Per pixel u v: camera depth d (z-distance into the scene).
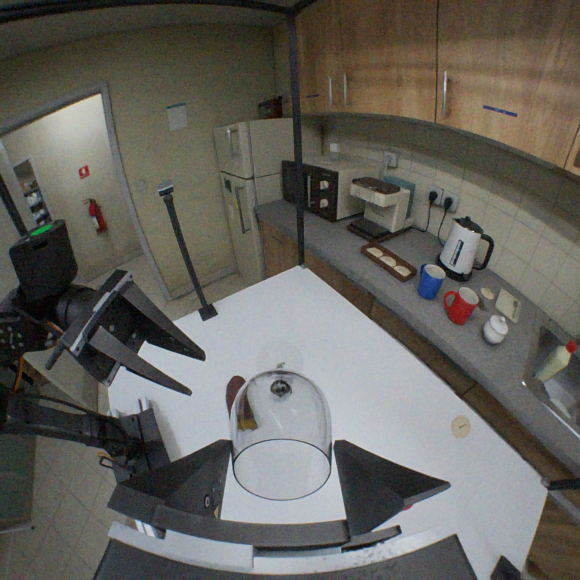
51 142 1.186
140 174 1.310
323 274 1.066
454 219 0.702
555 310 0.489
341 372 0.593
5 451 0.450
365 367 0.597
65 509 0.483
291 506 0.330
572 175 0.224
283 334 0.704
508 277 0.701
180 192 1.593
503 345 0.489
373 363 0.604
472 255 0.667
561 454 0.186
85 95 0.671
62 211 1.754
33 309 0.132
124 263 2.723
